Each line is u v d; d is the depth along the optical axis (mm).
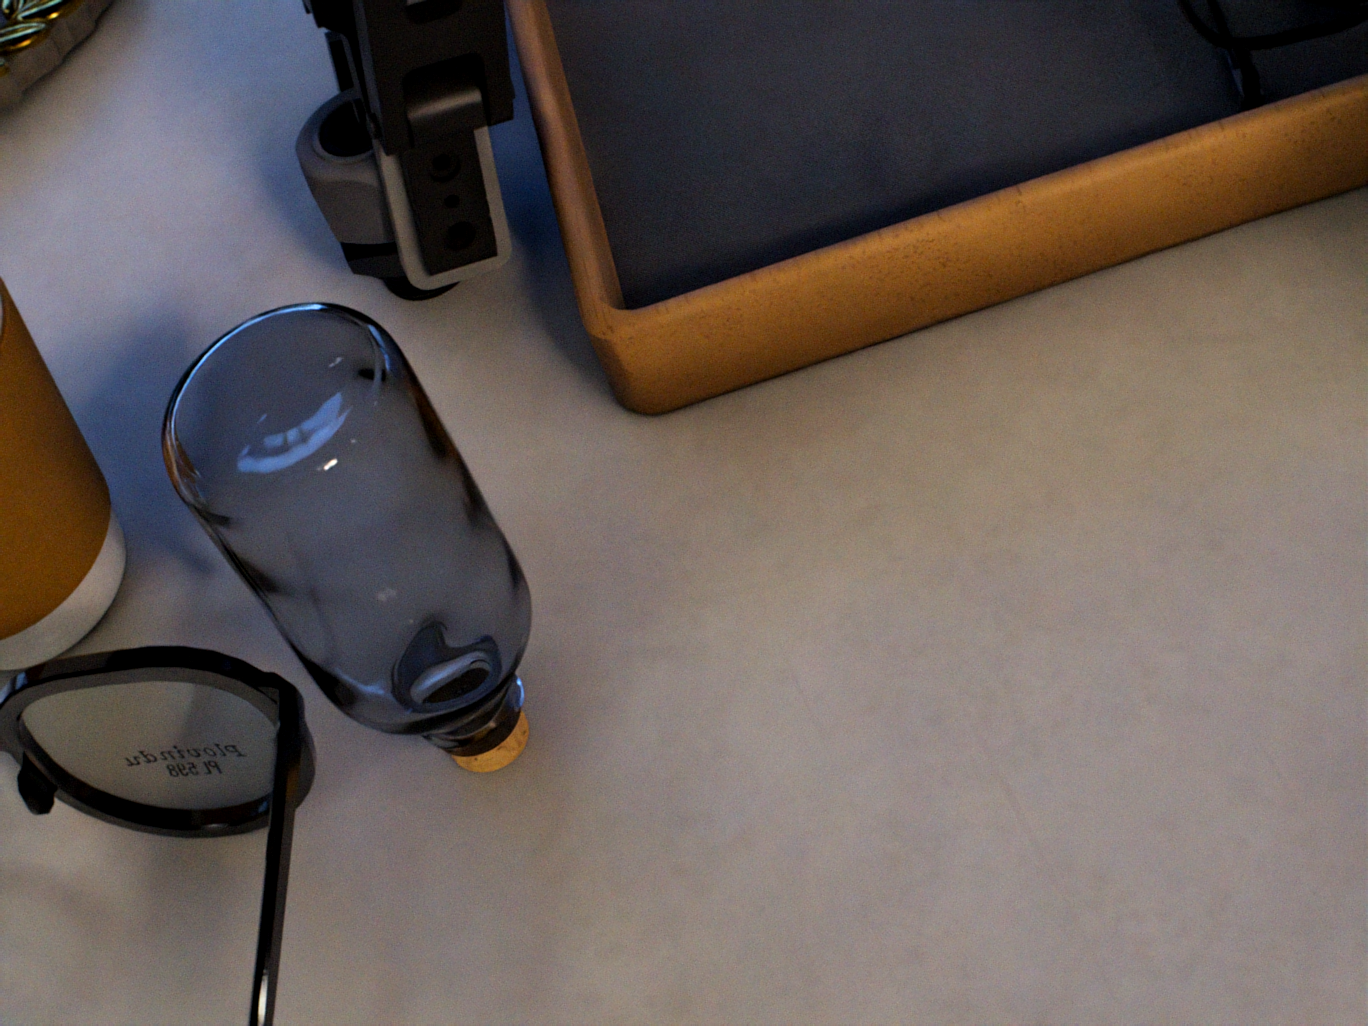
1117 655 384
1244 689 374
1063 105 451
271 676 374
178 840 411
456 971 381
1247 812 361
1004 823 371
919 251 416
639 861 384
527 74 467
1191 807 364
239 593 442
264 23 547
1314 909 348
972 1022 352
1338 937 344
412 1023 377
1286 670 374
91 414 482
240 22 550
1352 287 416
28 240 522
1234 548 390
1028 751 378
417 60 383
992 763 378
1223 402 409
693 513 425
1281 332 414
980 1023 352
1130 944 353
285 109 525
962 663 391
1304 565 384
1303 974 342
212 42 548
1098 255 427
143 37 557
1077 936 356
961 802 375
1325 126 411
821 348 432
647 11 500
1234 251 428
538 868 389
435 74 402
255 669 374
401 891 393
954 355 431
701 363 428
